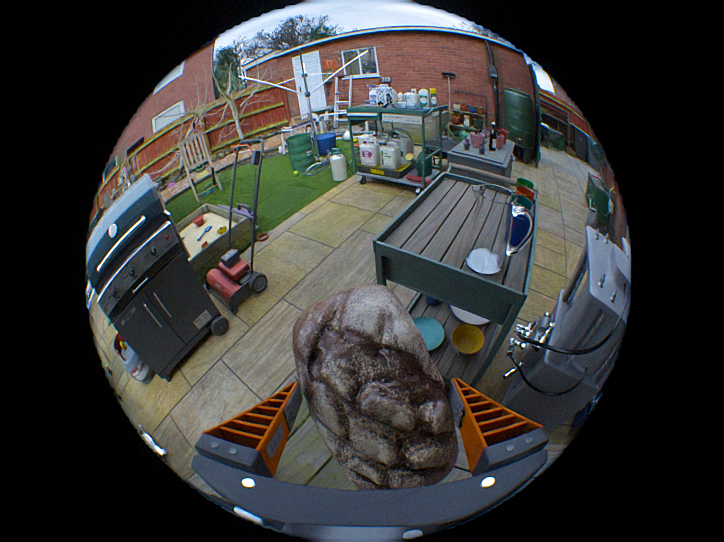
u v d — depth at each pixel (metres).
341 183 3.027
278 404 0.136
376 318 0.149
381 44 3.586
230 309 1.733
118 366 1.283
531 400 0.844
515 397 0.912
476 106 3.511
